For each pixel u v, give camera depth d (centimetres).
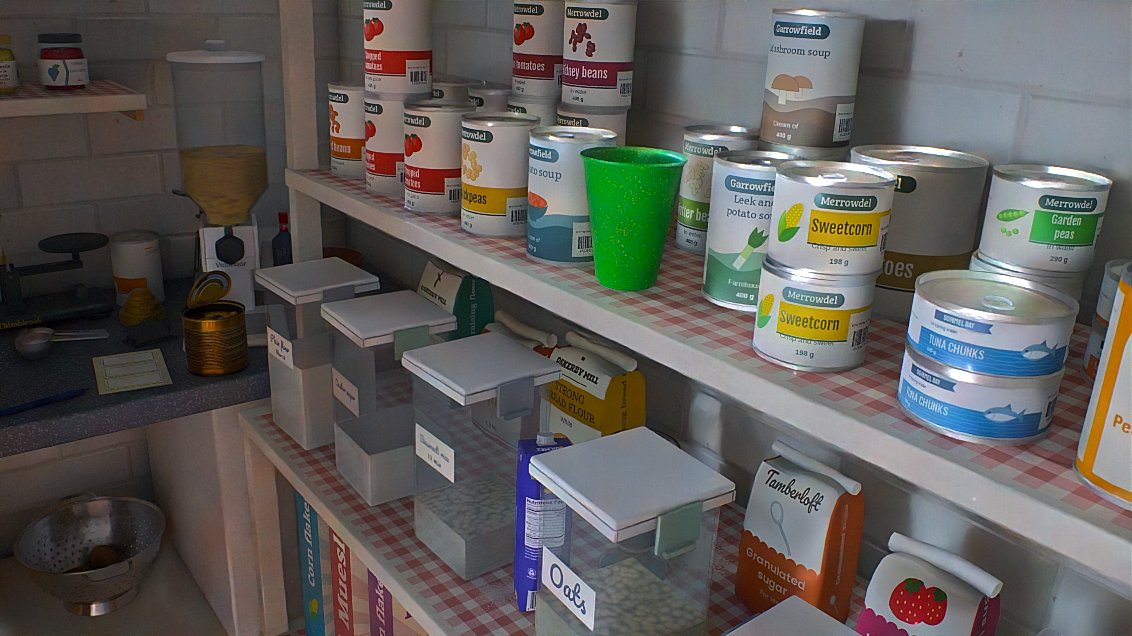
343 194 103.1
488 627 82.6
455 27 135.8
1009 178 60.3
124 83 148.0
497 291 139.1
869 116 83.2
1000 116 73.4
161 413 117.0
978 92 74.5
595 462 69.3
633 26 94.2
